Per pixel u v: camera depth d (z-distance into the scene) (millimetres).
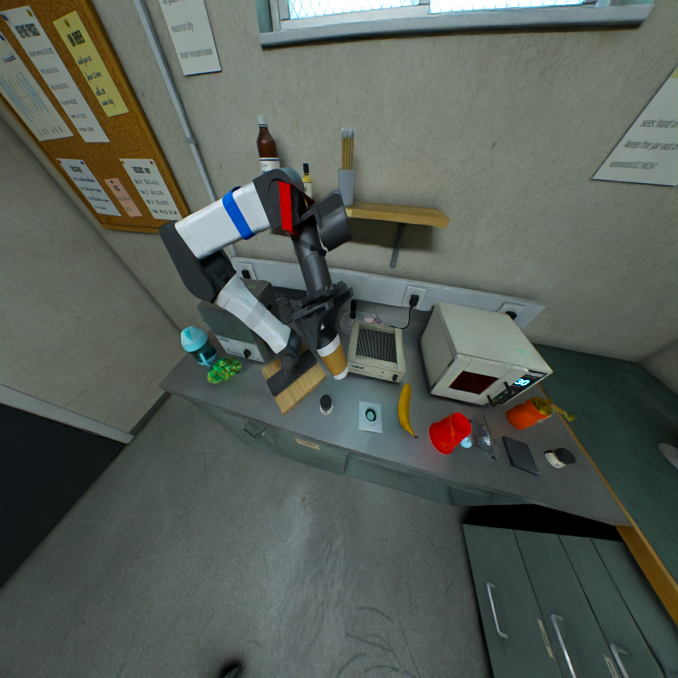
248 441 1010
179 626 706
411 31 327
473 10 354
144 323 1184
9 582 753
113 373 1050
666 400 542
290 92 424
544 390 562
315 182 541
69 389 878
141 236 856
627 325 578
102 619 705
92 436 993
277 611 744
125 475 1048
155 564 817
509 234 504
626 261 471
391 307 771
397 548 884
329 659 670
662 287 486
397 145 443
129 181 664
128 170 635
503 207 468
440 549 881
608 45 288
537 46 306
